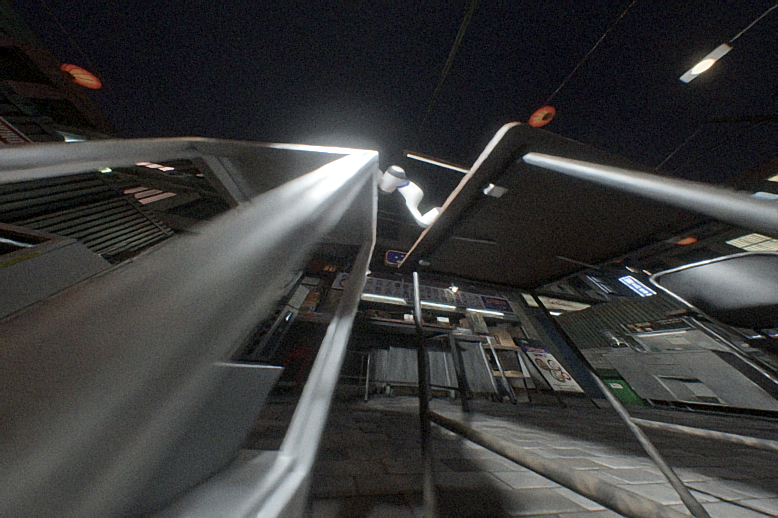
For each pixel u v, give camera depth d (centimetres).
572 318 455.3
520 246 62.4
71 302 5.0
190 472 13.8
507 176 38.5
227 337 6.7
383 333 221.8
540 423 112.5
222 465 17.0
